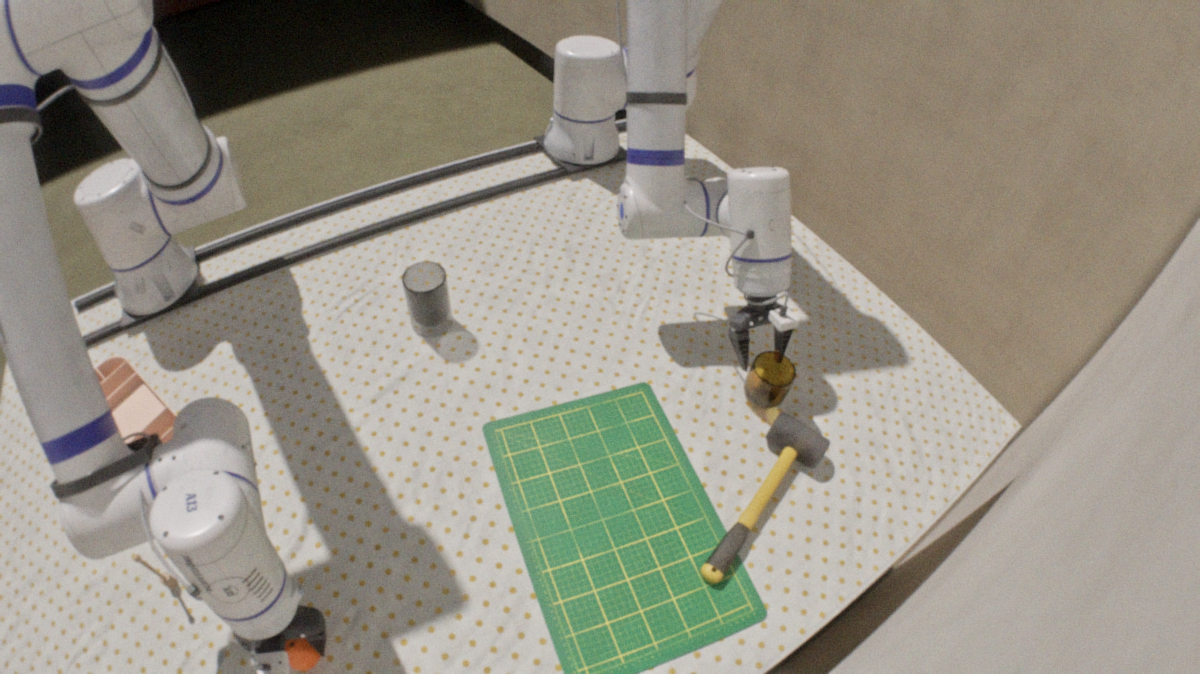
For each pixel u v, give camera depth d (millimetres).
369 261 1189
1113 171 1318
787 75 2393
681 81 871
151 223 916
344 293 1122
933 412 1008
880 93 2019
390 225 1259
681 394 1009
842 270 1270
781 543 827
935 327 2193
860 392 1032
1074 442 736
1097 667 179
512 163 1469
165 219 929
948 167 1884
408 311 1100
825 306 1184
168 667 611
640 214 937
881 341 1126
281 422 910
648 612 748
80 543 465
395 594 740
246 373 971
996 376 1984
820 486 896
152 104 618
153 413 779
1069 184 1477
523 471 887
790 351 1092
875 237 2322
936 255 2075
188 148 780
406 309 1103
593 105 1334
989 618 401
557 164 1476
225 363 982
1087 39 1225
